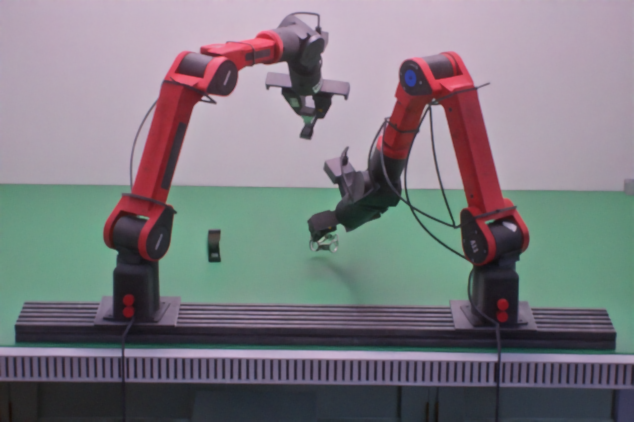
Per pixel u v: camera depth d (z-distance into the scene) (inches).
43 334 113.48
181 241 132.69
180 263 128.05
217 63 114.24
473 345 113.55
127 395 157.51
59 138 144.88
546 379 112.43
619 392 149.11
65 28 142.26
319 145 145.05
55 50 142.78
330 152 145.22
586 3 141.70
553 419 158.97
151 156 113.40
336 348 113.17
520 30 142.31
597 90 143.73
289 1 141.63
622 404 149.39
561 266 128.51
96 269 126.63
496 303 112.79
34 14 141.94
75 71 143.27
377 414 158.65
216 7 141.77
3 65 143.14
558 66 143.16
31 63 143.09
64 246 131.28
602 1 141.65
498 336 111.02
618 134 144.79
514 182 145.95
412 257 129.94
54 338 113.41
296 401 140.05
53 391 157.22
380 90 143.72
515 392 158.36
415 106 116.82
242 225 136.47
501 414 158.94
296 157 145.34
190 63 115.37
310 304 117.08
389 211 140.26
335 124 144.54
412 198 143.58
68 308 116.12
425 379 112.44
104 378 112.56
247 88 143.67
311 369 112.37
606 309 117.03
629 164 145.52
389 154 118.65
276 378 112.42
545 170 145.66
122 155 145.29
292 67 124.48
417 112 117.41
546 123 144.52
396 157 118.75
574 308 117.06
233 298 121.44
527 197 144.22
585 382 112.52
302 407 138.98
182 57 115.85
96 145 145.05
